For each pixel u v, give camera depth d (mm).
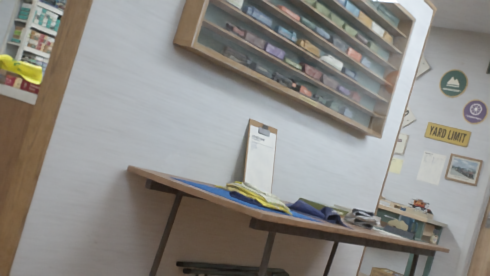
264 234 3219
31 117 2170
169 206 2638
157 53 2407
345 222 2965
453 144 6191
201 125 2683
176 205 2507
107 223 2397
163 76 2456
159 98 2465
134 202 2481
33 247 2162
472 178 6031
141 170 2350
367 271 6424
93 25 2157
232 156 2887
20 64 4007
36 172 2104
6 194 2273
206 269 2917
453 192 6108
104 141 2302
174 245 2714
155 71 2419
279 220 2124
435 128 6309
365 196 3990
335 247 3607
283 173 3232
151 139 2479
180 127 2588
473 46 6259
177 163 2620
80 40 2120
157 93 2451
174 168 2613
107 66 2240
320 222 2414
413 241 3114
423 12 4064
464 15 5883
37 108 2161
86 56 2163
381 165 4069
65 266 2286
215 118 2742
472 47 6262
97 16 2162
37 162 2111
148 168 2500
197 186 2301
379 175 4078
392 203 6170
